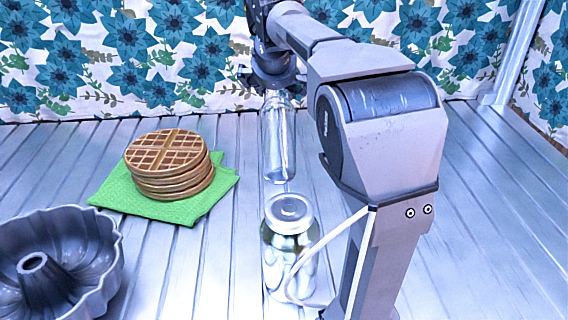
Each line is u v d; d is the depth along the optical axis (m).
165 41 1.035
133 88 1.118
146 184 0.824
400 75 0.299
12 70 1.063
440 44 1.111
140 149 0.864
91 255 0.729
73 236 0.738
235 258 0.730
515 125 1.088
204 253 0.756
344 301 0.393
